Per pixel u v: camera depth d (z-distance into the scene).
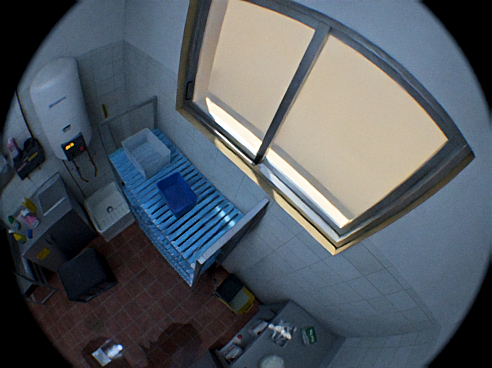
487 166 0.252
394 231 0.622
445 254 0.474
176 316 1.930
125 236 2.232
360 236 0.804
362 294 0.928
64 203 1.356
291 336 1.374
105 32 0.939
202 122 1.130
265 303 2.149
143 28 0.898
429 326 0.631
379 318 0.927
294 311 1.507
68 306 1.436
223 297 2.039
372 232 0.721
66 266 1.420
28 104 0.713
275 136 0.901
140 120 1.643
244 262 1.761
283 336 1.337
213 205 1.220
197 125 1.128
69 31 0.644
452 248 0.442
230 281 2.161
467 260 0.387
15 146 0.713
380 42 0.349
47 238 1.212
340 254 0.891
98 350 1.300
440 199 0.435
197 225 1.126
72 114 0.933
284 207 0.998
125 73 1.385
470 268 0.375
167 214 1.105
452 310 0.477
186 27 0.732
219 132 1.102
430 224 0.495
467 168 0.322
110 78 1.335
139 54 1.085
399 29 0.286
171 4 0.667
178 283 2.155
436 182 0.463
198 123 1.139
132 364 1.384
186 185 1.139
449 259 0.462
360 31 0.366
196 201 1.202
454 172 0.382
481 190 0.294
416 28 0.246
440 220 0.458
